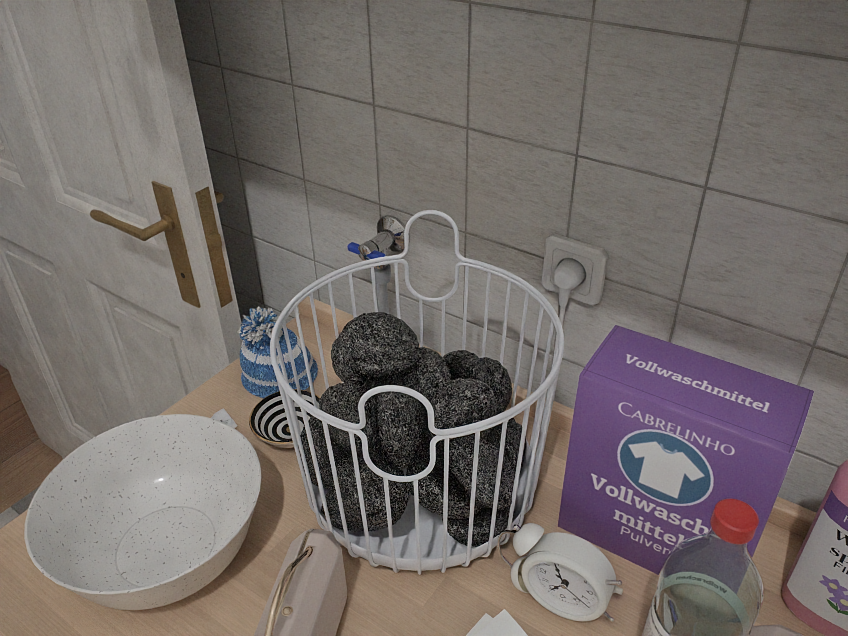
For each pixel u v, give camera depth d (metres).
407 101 0.954
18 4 1.051
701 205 0.793
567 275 0.901
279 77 1.067
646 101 0.770
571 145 0.847
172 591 0.717
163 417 0.871
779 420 0.660
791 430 0.650
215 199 1.066
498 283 1.021
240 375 1.080
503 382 0.873
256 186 1.228
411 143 0.985
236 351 1.214
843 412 0.818
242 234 1.322
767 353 0.836
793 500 0.916
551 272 0.945
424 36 0.889
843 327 0.769
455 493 0.769
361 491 0.704
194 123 0.990
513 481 0.774
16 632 0.758
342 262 1.197
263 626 0.635
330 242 1.189
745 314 0.827
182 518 0.862
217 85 1.156
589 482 0.785
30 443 2.214
